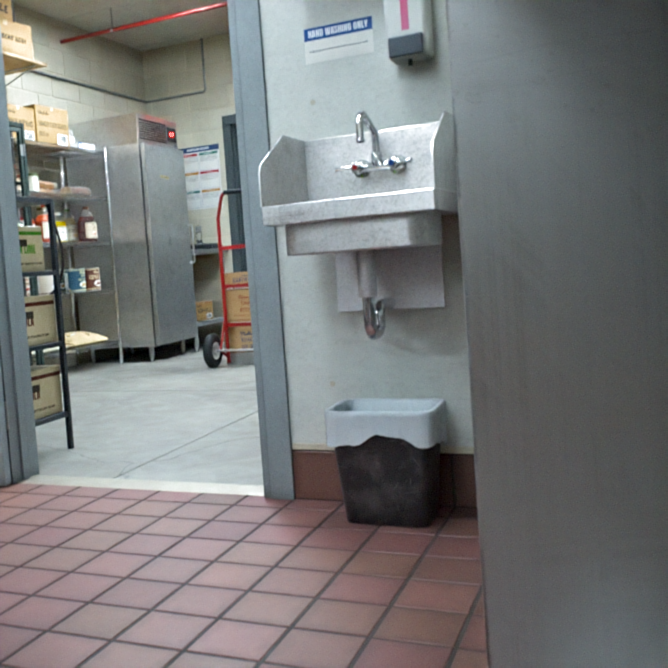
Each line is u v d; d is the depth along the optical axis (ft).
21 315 10.598
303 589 6.290
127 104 27.316
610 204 0.972
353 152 8.092
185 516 8.402
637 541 0.987
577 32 0.974
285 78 8.421
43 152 22.374
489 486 1.056
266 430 8.785
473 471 7.899
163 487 9.553
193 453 11.266
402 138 7.880
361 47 8.060
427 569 6.494
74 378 20.927
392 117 7.989
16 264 10.559
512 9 1.002
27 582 6.896
